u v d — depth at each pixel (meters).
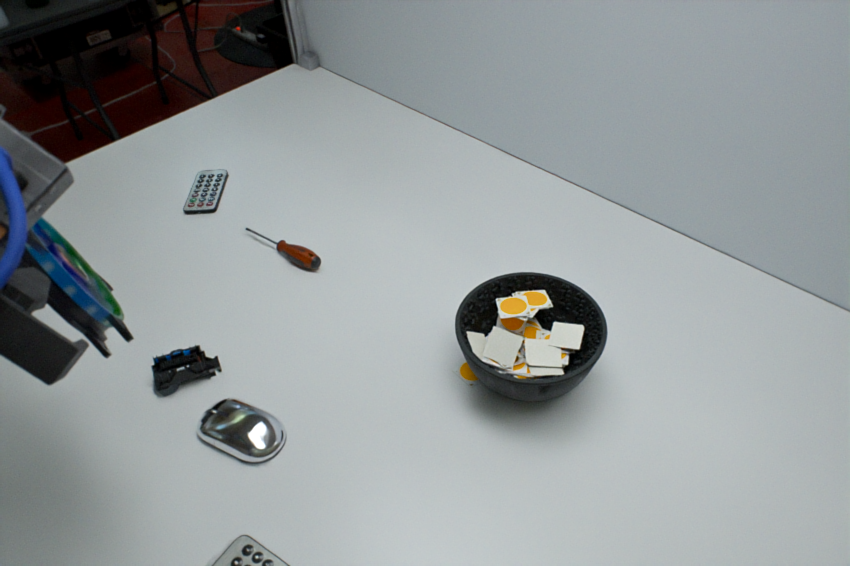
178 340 0.844
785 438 0.701
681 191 0.910
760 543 0.621
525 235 0.962
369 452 0.712
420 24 1.107
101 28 3.140
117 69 3.373
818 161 0.756
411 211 1.016
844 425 0.709
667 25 0.799
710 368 0.772
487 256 0.932
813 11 0.679
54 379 0.366
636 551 0.621
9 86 3.291
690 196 0.904
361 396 0.766
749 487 0.662
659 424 0.720
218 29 3.682
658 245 0.932
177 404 0.770
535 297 0.761
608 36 0.864
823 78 0.706
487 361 0.721
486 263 0.922
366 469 0.697
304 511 0.666
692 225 0.927
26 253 0.474
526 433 0.720
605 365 0.782
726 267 0.893
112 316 0.514
